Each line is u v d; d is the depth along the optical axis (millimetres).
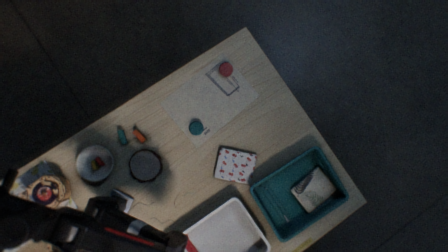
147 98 834
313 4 1765
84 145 808
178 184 817
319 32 1750
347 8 1779
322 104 1706
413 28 1800
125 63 1640
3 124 1557
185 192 816
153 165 810
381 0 1802
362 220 1656
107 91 1617
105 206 673
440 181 1714
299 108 866
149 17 1678
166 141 826
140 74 1641
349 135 1700
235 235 811
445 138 1744
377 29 1781
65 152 802
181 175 820
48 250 730
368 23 1780
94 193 797
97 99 1609
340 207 846
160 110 834
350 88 1729
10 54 1597
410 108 1746
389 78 1755
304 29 1744
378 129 1717
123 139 804
